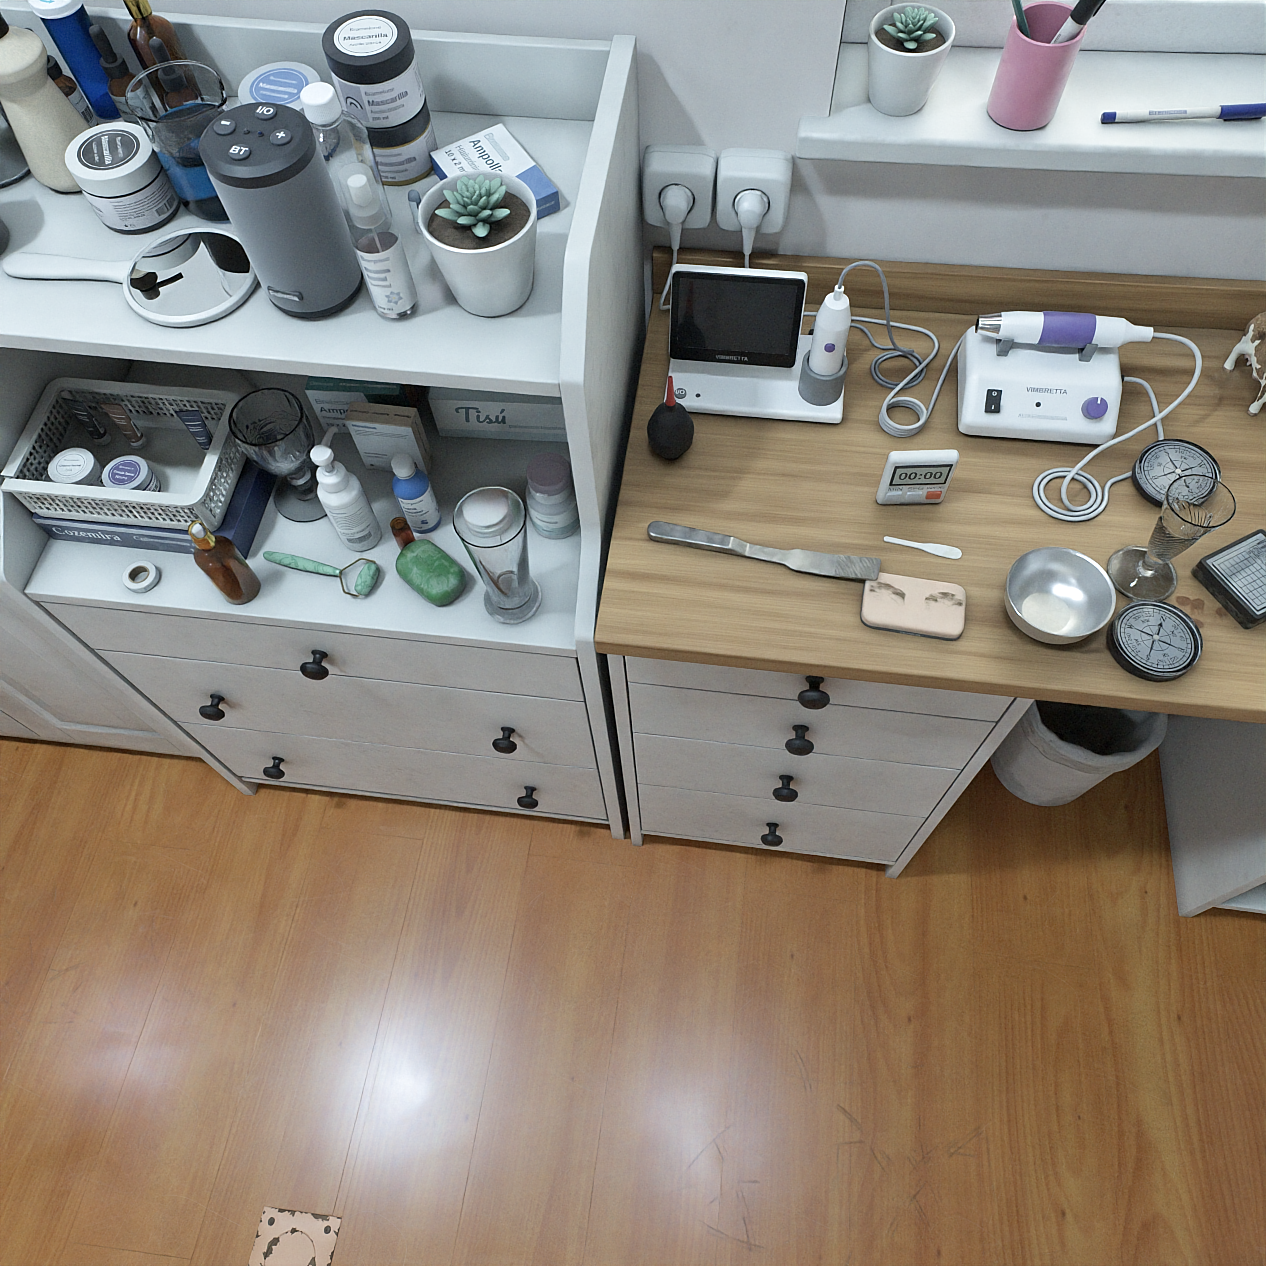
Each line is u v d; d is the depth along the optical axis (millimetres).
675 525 1068
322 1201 1546
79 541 1227
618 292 1025
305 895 1762
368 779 1686
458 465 1266
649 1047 1628
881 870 1747
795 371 1152
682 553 1065
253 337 917
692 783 1452
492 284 873
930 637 1006
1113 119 1003
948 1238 1497
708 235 1178
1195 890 1649
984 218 1111
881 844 1582
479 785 1635
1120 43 1050
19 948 1739
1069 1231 1497
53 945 1739
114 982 1707
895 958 1679
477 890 1755
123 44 1042
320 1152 1577
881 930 1700
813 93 1012
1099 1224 1500
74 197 1011
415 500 1158
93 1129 1605
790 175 1070
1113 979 1654
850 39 1079
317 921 1740
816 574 1047
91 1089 1632
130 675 1401
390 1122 1592
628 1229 1514
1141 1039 1612
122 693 1575
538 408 1225
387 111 936
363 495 1149
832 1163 1545
